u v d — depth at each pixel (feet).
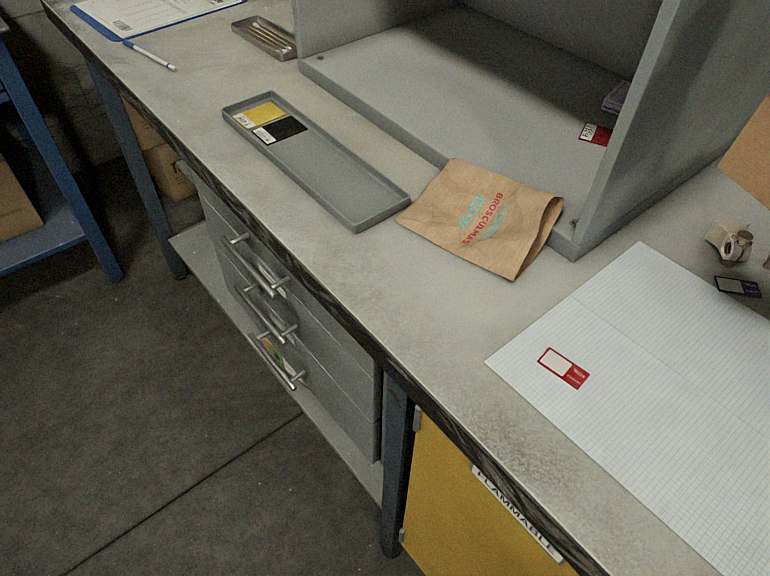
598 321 2.022
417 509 2.968
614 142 1.807
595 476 1.635
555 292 2.119
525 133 2.673
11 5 5.792
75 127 6.958
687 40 1.630
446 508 2.580
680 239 2.329
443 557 3.017
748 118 2.636
